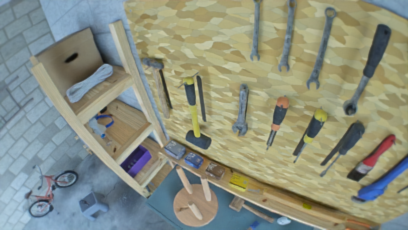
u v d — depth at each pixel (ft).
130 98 3.287
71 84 2.173
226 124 1.924
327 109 1.054
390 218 1.052
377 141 0.861
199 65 1.548
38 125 4.853
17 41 3.120
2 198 3.139
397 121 0.657
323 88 0.981
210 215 2.879
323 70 0.904
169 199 3.317
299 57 0.960
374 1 0.443
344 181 1.341
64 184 5.744
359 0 0.480
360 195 1.125
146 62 1.799
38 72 1.118
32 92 4.322
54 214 4.928
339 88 0.896
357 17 0.550
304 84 1.062
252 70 1.261
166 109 2.331
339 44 0.727
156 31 1.535
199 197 3.194
